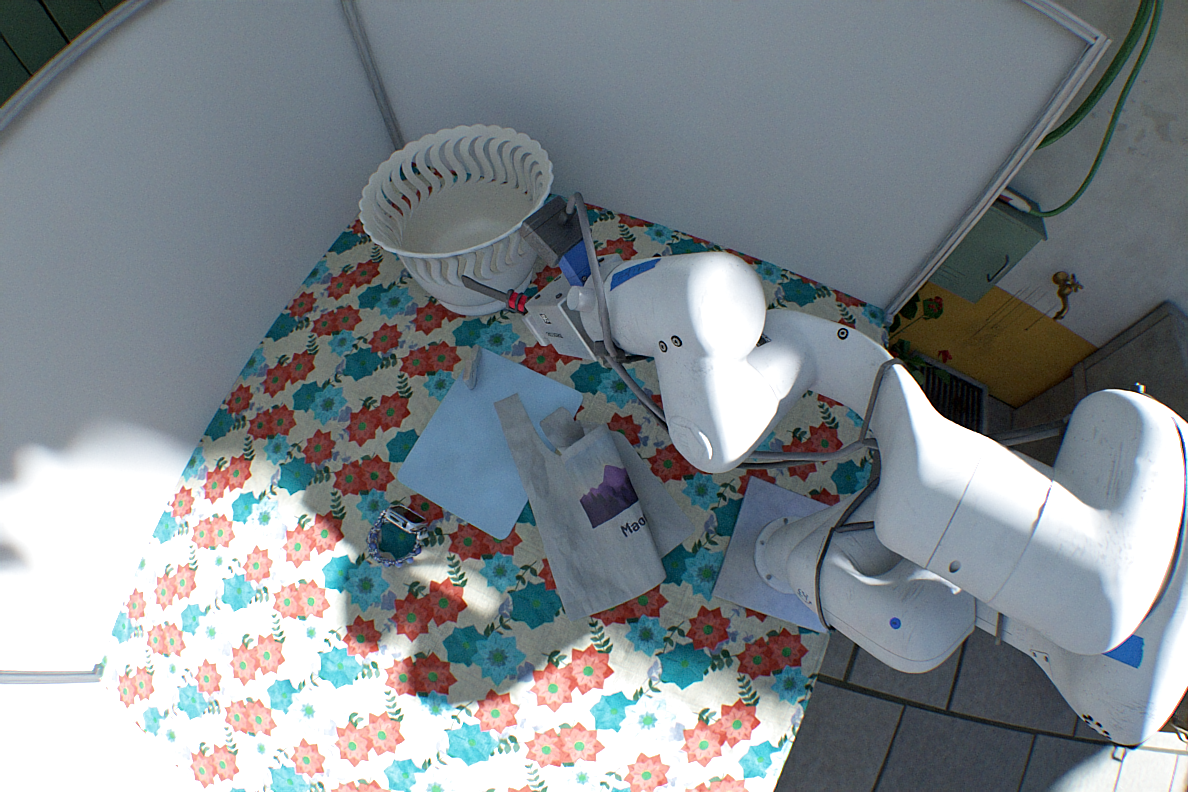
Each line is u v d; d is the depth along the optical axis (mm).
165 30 414
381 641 659
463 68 782
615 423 803
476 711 618
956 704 1147
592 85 731
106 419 570
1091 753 961
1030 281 1109
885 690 1197
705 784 566
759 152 721
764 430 313
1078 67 320
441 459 776
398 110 939
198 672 615
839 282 893
